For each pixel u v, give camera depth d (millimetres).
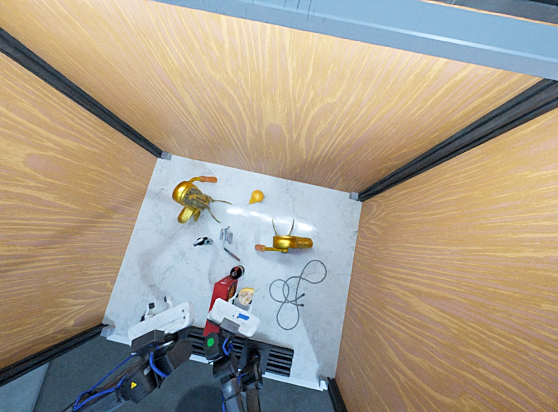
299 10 163
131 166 977
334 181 998
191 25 366
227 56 415
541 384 278
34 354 724
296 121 581
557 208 301
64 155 688
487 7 229
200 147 943
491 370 340
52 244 711
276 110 552
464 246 440
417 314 533
